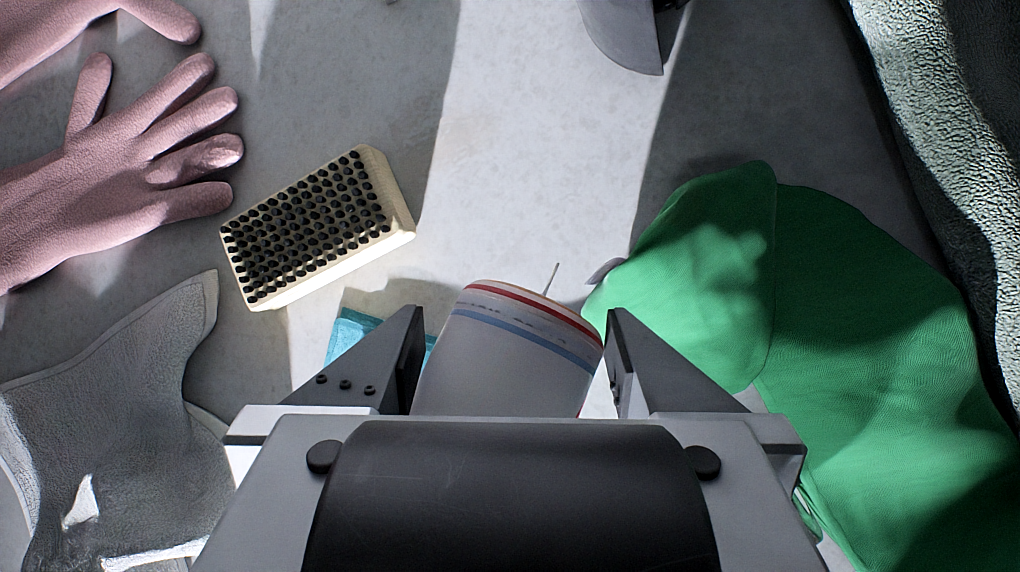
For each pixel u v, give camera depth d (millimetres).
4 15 428
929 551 271
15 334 436
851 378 252
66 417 407
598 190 319
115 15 412
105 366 402
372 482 59
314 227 340
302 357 368
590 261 319
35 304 431
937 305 242
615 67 317
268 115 376
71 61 423
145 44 405
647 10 228
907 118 257
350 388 126
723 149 301
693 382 130
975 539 266
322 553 53
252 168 379
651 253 248
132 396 367
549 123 326
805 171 290
